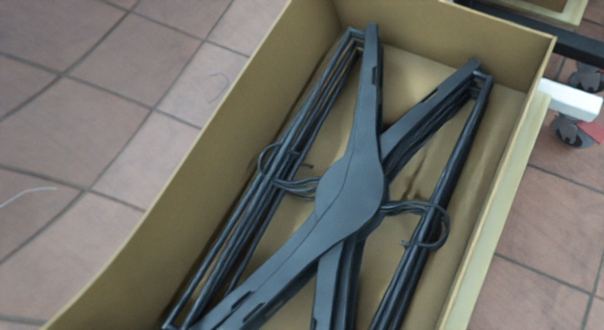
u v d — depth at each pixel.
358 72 0.557
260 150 0.501
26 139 0.685
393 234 0.481
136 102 0.711
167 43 0.750
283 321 0.450
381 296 0.457
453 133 0.525
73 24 0.760
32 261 0.621
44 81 0.721
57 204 0.647
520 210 0.635
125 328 0.403
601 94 0.702
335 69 0.508
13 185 0.659
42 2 0.773
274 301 0.427
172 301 0.449
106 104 0.707
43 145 0.682
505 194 0.500
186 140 0.682
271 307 0.425
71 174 0.664
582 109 0.554
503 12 0.608
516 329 0.578
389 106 0.539
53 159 0.673
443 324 0.331
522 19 0.603
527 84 0.521
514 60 0.485
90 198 0.650
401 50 0.569
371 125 0.443
